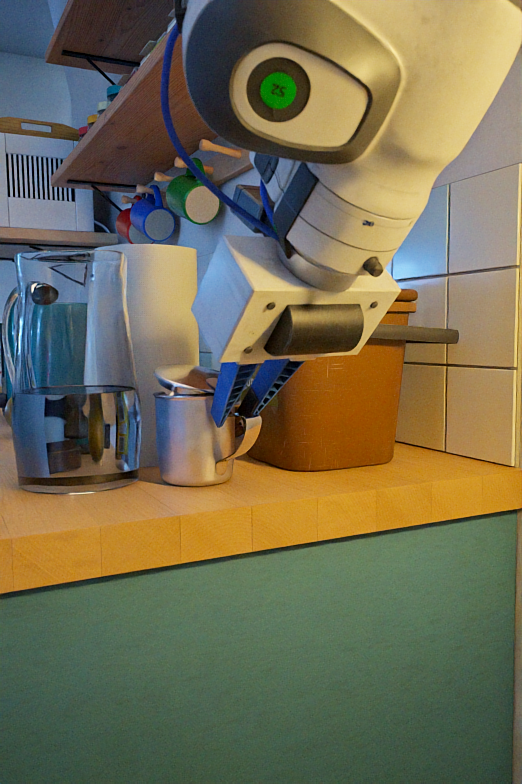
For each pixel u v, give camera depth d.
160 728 0.547
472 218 0.725
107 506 0.557
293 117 0.357
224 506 0.552
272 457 0.711
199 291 0.504
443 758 0.681
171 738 0.552
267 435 0.715
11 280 3.484
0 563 0.473
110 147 1.395
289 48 0.333
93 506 0.558
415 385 0.822
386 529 0.614
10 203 1.868
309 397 0.667
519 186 0.668
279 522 0.566
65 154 1.920
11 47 3.334
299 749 0.606
